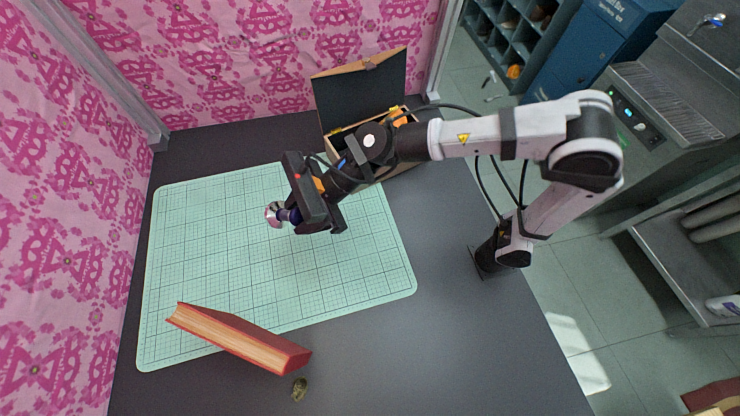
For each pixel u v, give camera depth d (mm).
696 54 1098
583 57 1630
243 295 614
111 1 557
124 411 514
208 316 399
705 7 1050
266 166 786
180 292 616
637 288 1519
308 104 881
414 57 820
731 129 1071
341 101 693
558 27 1813
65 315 472
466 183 765
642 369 1333
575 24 1639
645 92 1253
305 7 643
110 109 670
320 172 510
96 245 559
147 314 594
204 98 784
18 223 428
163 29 618
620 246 1638
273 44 698
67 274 489
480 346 569
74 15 563
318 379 540
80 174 553
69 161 535
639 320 1440
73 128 558
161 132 803
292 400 523
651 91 1257
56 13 524
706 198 1404
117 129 681
